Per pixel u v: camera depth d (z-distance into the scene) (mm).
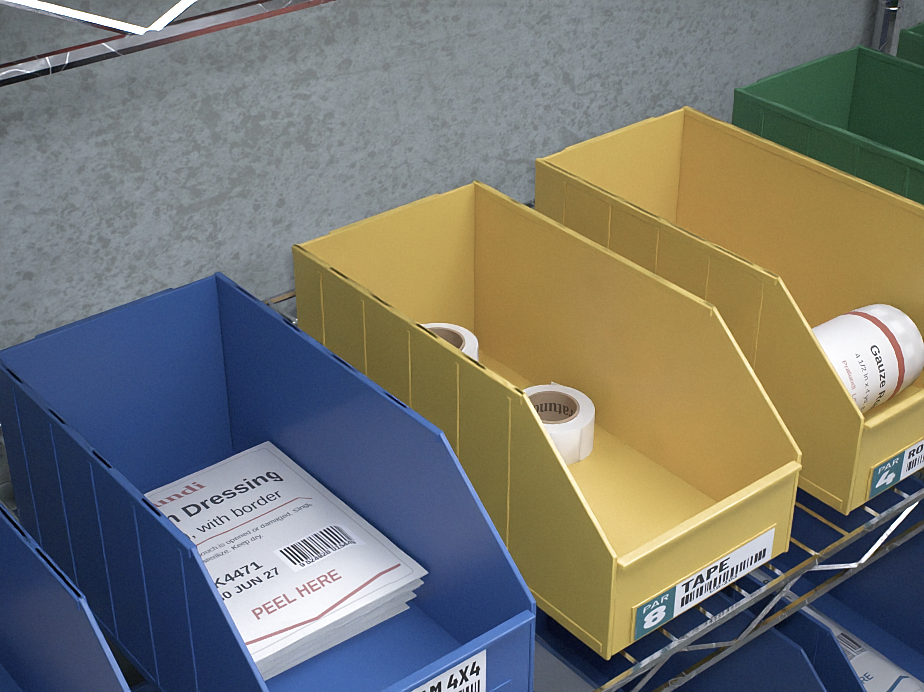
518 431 784
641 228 949
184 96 1012
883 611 1412
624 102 1290
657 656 794
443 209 969
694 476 904
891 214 968
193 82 1012
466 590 772
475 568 757
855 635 1413
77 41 947
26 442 802
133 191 1017
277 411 873
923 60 1204
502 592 745
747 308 899
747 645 1195
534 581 820
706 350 859
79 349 837
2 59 920
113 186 1006
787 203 1034
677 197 1115
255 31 1026
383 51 1103
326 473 851
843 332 943
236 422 923
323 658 785
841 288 1022
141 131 1002
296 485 851
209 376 904
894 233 971
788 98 1151
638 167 1074
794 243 1041
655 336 889
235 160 1060
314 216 1126
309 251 913
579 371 958
